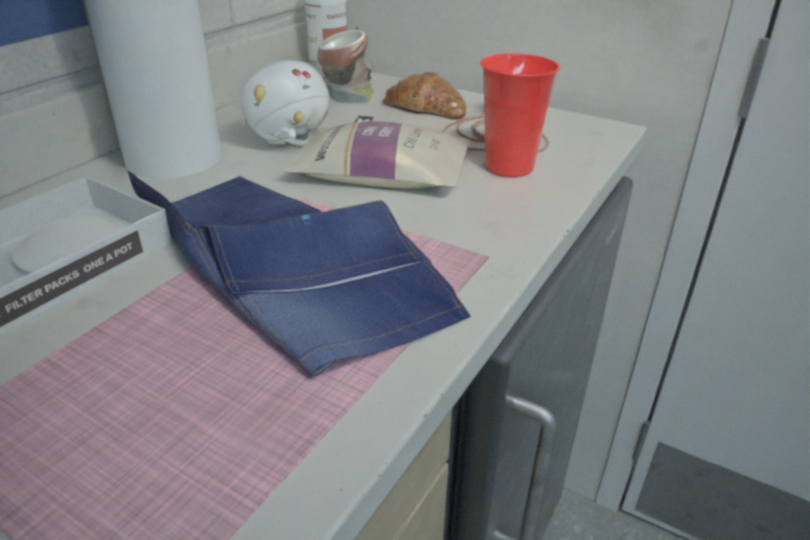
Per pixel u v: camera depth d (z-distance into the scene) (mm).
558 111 996
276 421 446
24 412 447
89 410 451
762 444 1144
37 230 629
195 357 500
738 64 869
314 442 431
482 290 587
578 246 769
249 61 1011
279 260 593
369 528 516
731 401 1136
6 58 707
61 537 366
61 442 426
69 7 752
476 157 841
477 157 841
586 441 1371
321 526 379
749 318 1044
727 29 856
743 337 1066
